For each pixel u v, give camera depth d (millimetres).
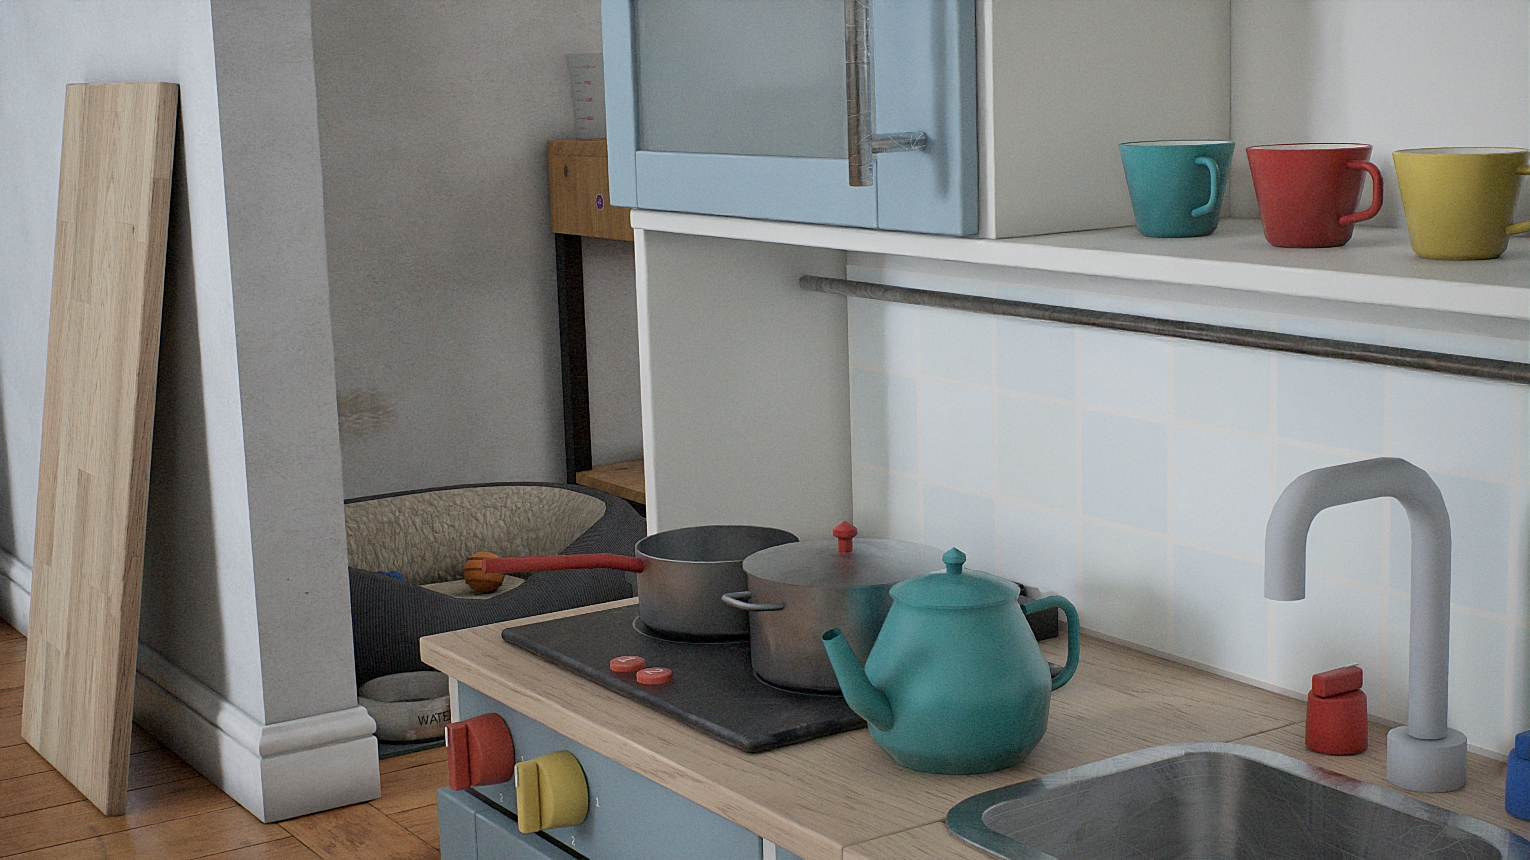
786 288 1431
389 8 3619
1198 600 1210
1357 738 1062
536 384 3859
